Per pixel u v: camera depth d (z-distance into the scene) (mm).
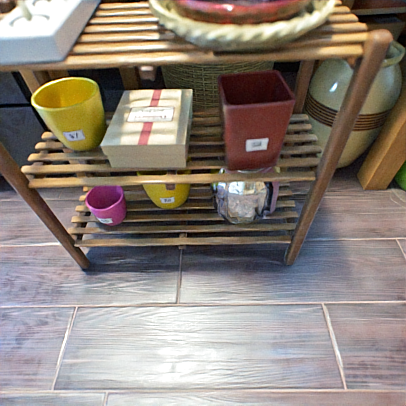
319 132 790
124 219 651
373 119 714
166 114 493
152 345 577
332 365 541
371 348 557
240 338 579
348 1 980
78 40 355
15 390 537
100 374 546
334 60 706
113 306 633
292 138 519
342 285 643
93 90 501
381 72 659
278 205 669
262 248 714
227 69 780
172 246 728
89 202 611
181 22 288
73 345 582
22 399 526
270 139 418
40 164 512
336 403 503
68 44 326
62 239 587
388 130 703
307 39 327
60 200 848
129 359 561
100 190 637
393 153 717
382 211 775
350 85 337
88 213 698
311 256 694
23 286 672
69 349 578
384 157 727
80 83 503
